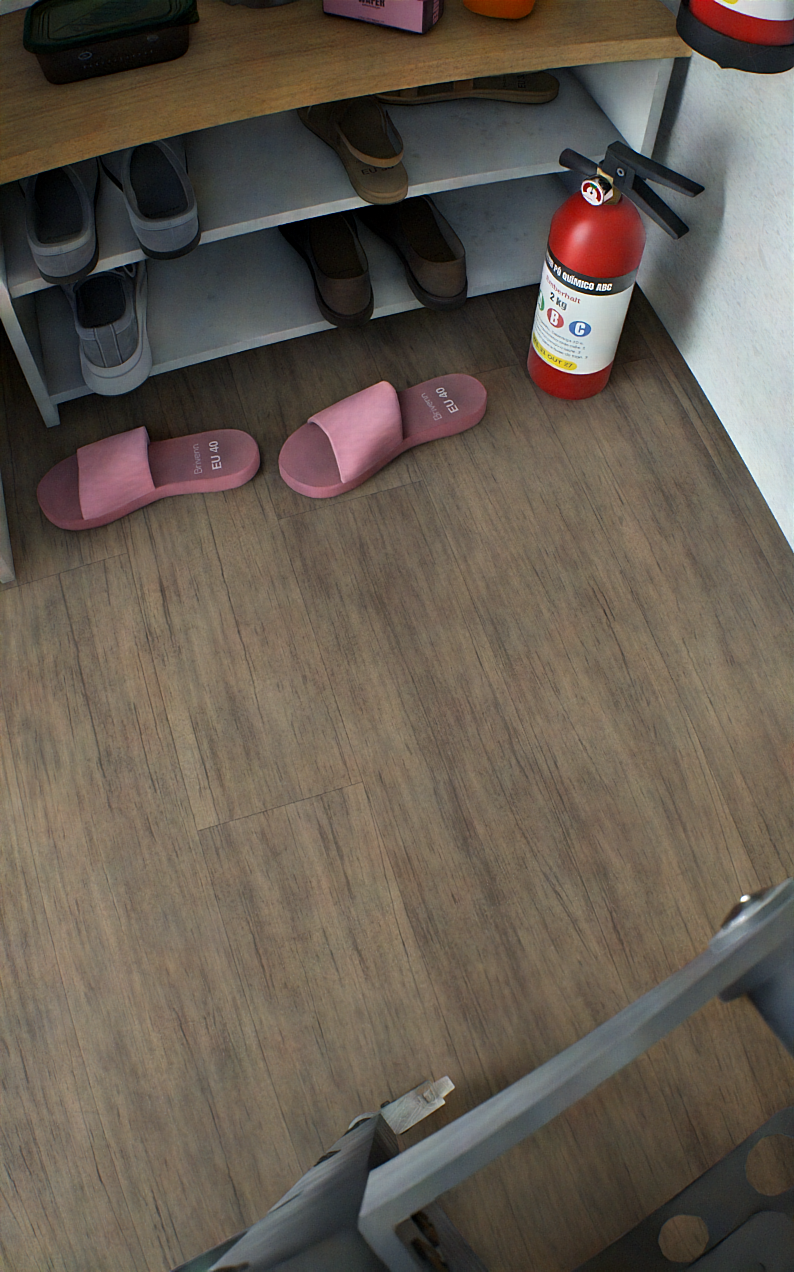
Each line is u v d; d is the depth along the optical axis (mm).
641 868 1041
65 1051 948
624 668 1135
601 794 1074
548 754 1092
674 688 1126
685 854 1047
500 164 1138
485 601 1167
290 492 1224
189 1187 896
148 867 1033
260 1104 934
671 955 1002
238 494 1222
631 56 968
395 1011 977
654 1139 922
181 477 1200
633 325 1349
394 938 1008
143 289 1266
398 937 1009
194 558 1185
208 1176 901
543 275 1146
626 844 1052
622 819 1063
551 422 1274
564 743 1098
